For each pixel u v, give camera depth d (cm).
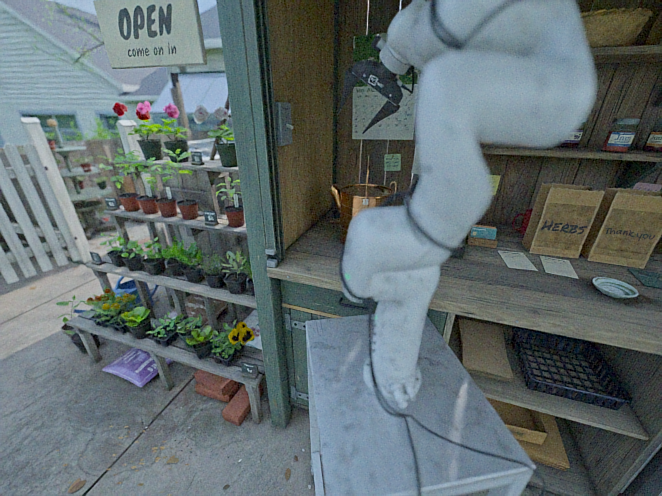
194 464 117.6
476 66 26.8
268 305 101.0
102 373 157.8
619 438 93.2
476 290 81.1
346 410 56.5
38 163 224.5
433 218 34.7
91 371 158.9
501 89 27.0
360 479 45.9
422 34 39.3
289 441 126.1
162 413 137.3
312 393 89.7
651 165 95.2
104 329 146.1
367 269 40.1
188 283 139.8
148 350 134.6
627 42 84.6
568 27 29.6
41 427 130.8
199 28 72.3
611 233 93.1
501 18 30.7
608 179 110.8
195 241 149.8
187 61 76.4
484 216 130.8
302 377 120.8
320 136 119.3
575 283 85.0
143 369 153.4
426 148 29.6
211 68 869.6
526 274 89.5
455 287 82.5
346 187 109.2
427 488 44.9
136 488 110.0
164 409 140.3
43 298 219.6
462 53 27.8
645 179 107.2
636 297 78.8
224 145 140.8
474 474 46.7
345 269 47.2
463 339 113.1
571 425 119.1
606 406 90.2
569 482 102.6
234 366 125.7
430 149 29.1
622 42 84.3
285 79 86.6
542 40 31.6
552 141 30.7
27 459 118.8
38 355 168.9
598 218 97.8
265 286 97.6
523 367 102.0
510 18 30.7
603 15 81.9
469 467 47.6
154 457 119.9
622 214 90.1
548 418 119.8
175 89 448.2
